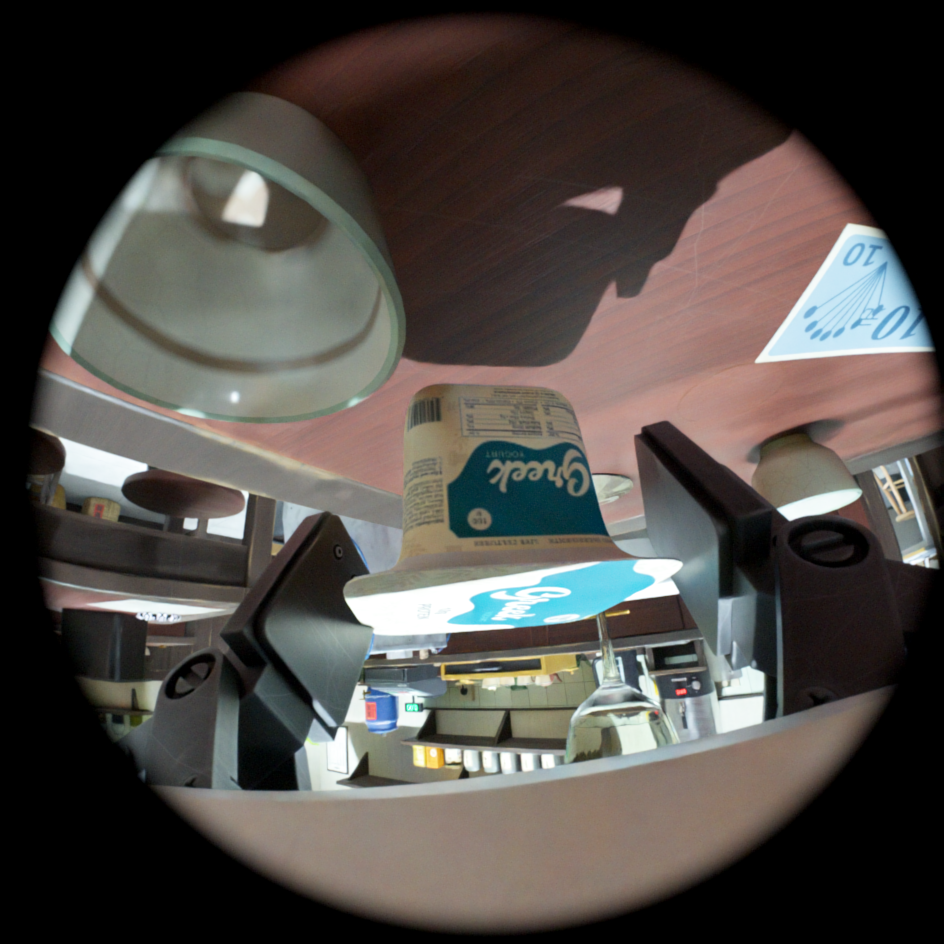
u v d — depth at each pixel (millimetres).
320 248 88
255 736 59
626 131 78
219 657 59
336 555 90
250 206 79
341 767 2606
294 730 64
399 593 70
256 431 175
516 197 91
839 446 262
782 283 121
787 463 222
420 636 1217
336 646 81
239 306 91
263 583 71
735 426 217
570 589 80
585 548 74
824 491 204
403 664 1827
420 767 2295
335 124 71
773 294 125
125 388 71
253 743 59
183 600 635
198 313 85
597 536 78
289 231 87
